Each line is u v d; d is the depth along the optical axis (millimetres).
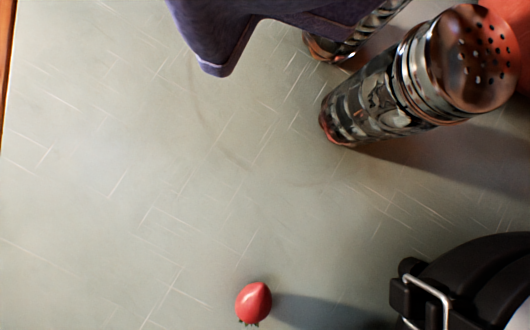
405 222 184
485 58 82
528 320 102
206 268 159
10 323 140
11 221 143
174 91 161
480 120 199
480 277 127
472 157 196
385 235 181
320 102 177
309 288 169
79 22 154
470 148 196
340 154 178
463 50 81
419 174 188
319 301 170
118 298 150
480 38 82
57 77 150
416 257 184
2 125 145
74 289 146
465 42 82
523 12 163
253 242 165
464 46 82
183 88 162
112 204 152
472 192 195
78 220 148
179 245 157
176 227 157
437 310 112
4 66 146
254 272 164
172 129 160
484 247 141
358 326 174
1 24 147
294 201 171
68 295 145
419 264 170
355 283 175
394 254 181
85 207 149
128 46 158
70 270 146
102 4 157
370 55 186
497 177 199
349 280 174
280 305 166
